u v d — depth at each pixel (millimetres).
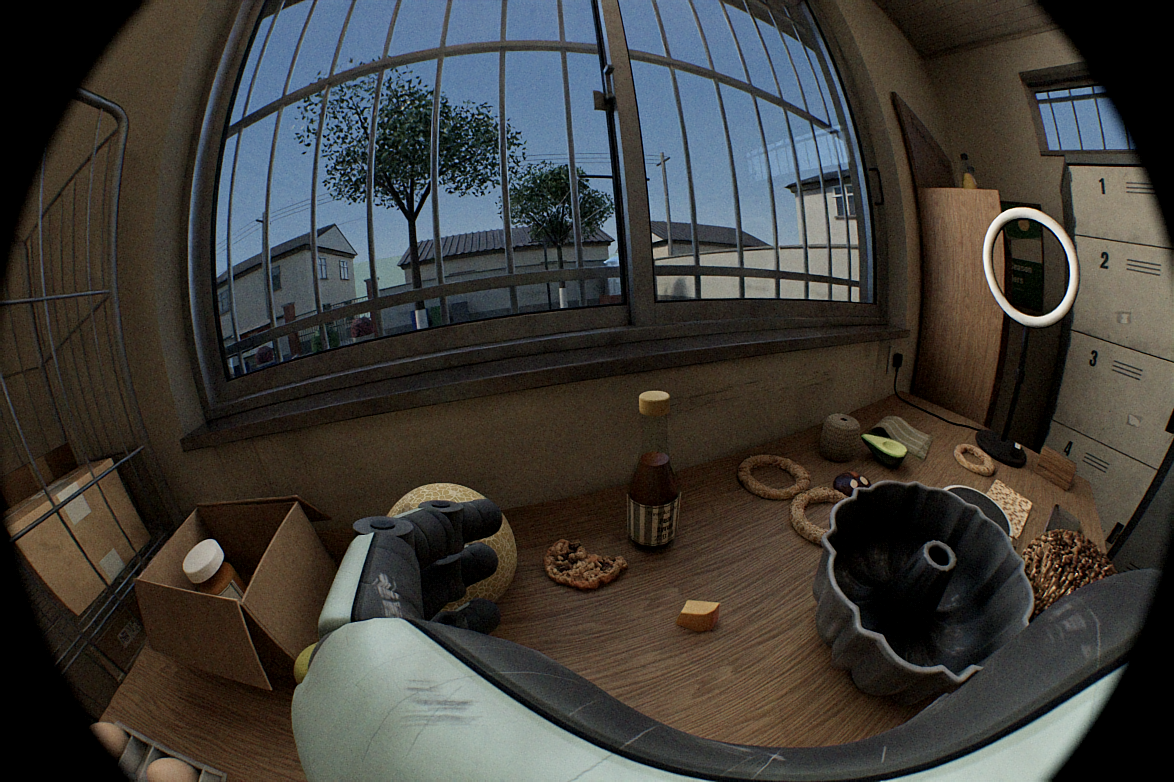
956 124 484
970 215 376
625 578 327
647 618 273
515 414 439
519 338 522
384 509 424
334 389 418
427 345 482
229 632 93
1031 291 461
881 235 656
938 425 501
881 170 567
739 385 531
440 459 427
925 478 358
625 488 493
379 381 434
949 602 146
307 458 364
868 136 533
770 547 335
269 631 128
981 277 414
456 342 495
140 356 173
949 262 521
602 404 470
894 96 402
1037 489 170
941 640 117
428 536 72
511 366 436
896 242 630
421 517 75
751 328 594
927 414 563
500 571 259
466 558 99
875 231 649
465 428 425
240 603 113
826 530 317
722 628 246
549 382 417
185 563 124
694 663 215
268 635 125
